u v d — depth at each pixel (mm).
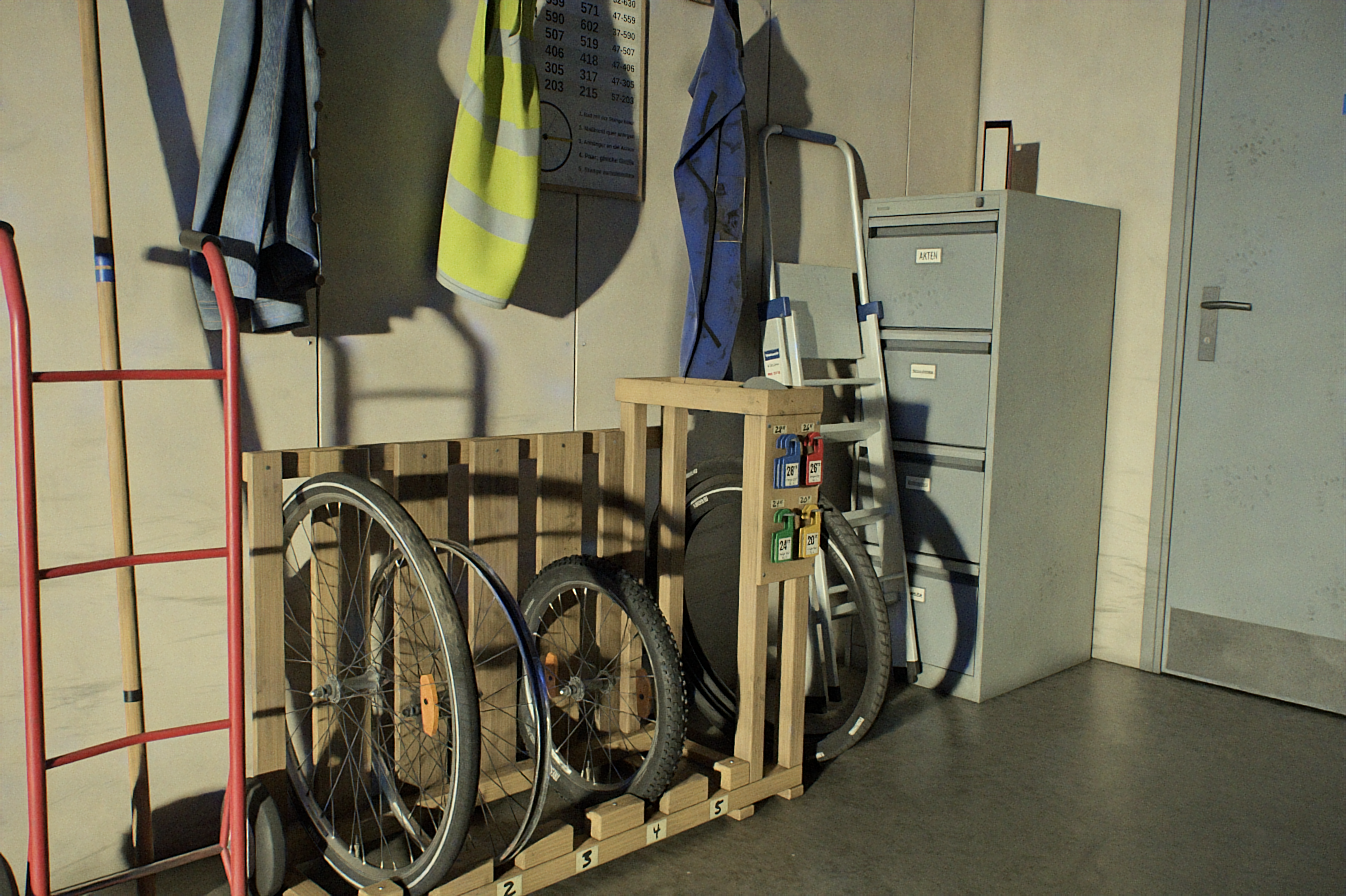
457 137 2235
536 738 1796
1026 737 2782
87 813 1970
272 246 1990
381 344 2271
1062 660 3329
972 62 3589
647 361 2764
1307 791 2492
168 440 2004
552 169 2504
